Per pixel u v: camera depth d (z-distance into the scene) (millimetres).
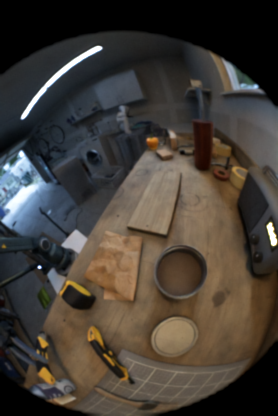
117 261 293
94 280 283
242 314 109
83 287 271
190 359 97
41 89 693
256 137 167
